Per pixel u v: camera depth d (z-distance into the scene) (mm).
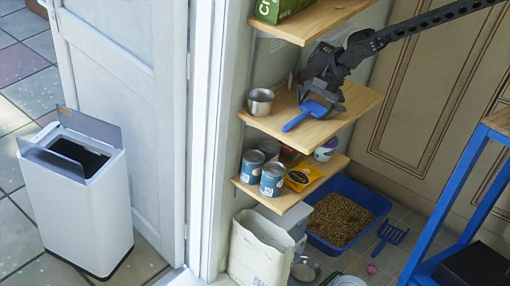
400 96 2129
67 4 2026
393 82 2126
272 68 1660
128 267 2312
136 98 1864
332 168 1832
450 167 2115
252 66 1555
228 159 1783
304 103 1587
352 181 2460
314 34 1316
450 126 2030
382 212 2378
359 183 2447
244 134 1740
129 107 1946
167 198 1992
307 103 1585
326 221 2407
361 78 2167
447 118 2035
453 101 1985
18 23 4122
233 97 1597
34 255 2404
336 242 2316
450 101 1989
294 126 1538
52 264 2358
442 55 1923
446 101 1995
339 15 1373
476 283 1856
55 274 2316
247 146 1825
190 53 1535
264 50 1575
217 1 1351
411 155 2224
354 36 1448
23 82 3495
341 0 1432
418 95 2068
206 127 1649
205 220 1954
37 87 3439
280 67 1690
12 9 4312
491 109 1890
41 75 3544
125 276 2278
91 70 2090
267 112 1586
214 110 1580
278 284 2012
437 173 2172
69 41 2112
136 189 2257
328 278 2193
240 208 2057
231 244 2101
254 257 2011
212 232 1977
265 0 1348
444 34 1883
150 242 2367
